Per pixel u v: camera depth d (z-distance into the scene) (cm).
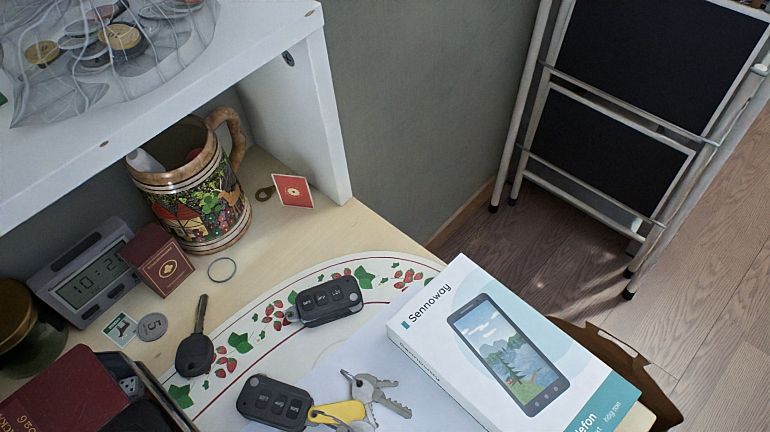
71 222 49.1
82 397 40.5
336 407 42.0
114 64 35.1
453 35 91.3
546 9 101.0
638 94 99.9
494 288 44.9
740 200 144.6
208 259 52.8
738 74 87.0
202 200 47.2
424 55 87.9
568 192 138.3
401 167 103.1
